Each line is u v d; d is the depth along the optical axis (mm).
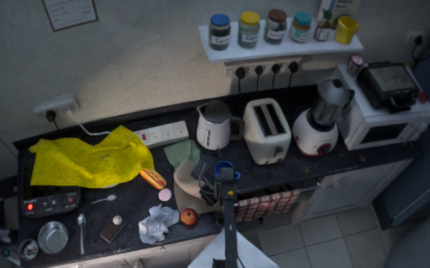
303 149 1631
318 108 1430
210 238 1691
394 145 1706
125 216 1571
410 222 2414
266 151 1539
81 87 1450
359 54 1580
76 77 1387
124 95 1570
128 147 1692
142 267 1938
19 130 1590
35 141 1686
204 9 1209
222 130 1544
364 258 2353
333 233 2427
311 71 1663
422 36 1426
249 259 1598
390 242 2392
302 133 1590
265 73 1571
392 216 2240
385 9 1294
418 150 1697
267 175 1639
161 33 1281
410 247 1922
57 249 1513
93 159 1638
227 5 1208
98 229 1549
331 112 1401
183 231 1544
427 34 1461
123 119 1712
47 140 1626
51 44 1188
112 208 1585
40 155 1614
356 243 2396
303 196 2023
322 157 1675
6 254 2092
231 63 1490
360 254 2365
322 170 1649
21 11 1008
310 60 1583
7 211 1818
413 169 1909
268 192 2009
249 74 1559
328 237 2417
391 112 1422
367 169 1807
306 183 1999
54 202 1530
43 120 1525
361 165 1659
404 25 1396
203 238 1672
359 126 1517
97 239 1532
